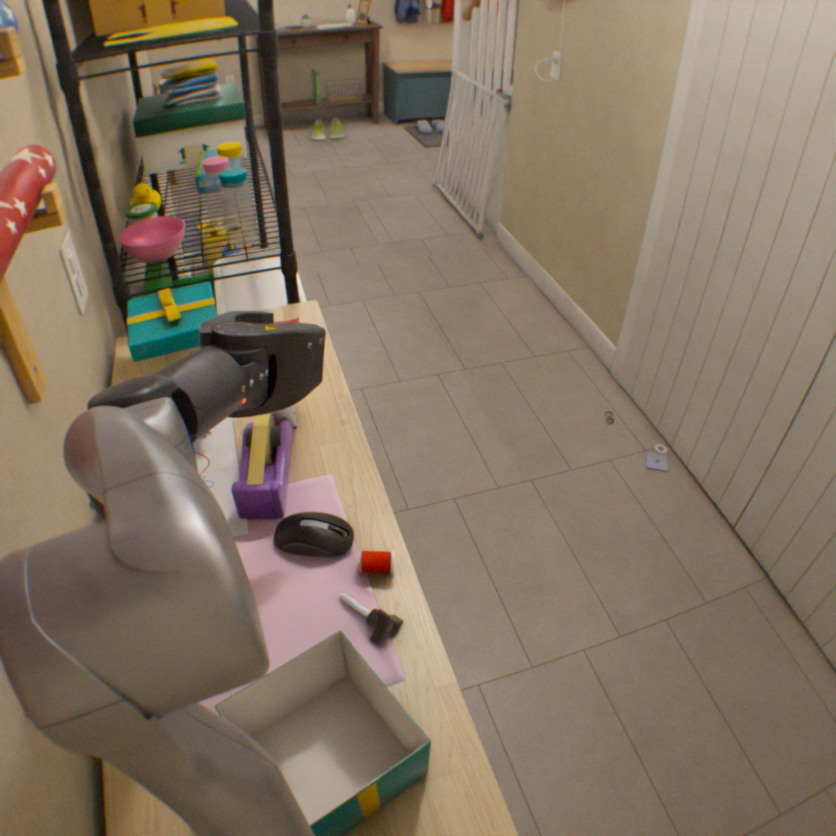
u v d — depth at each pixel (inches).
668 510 75.84
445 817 19.90
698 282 70.85
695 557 70.52
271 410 23.43
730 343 67.76
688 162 66.94
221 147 46.05
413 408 88.80
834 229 49.86
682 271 73.27
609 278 91.18
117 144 52.36
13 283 23.49
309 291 111.51
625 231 84.32
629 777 51.90
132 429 8.27
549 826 48.83
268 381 23.54
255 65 175.21
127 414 8.90
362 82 180.82
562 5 82.93
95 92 43.79
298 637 25.10
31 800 15.50
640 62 70.74
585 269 97.26
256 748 8.88
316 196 143.96
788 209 54.60
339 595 26.65
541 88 95.85
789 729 54.31
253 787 8.11
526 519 74.65
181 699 6.56
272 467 30.91
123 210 52.56
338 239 126.89
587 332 100.02
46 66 30.39
